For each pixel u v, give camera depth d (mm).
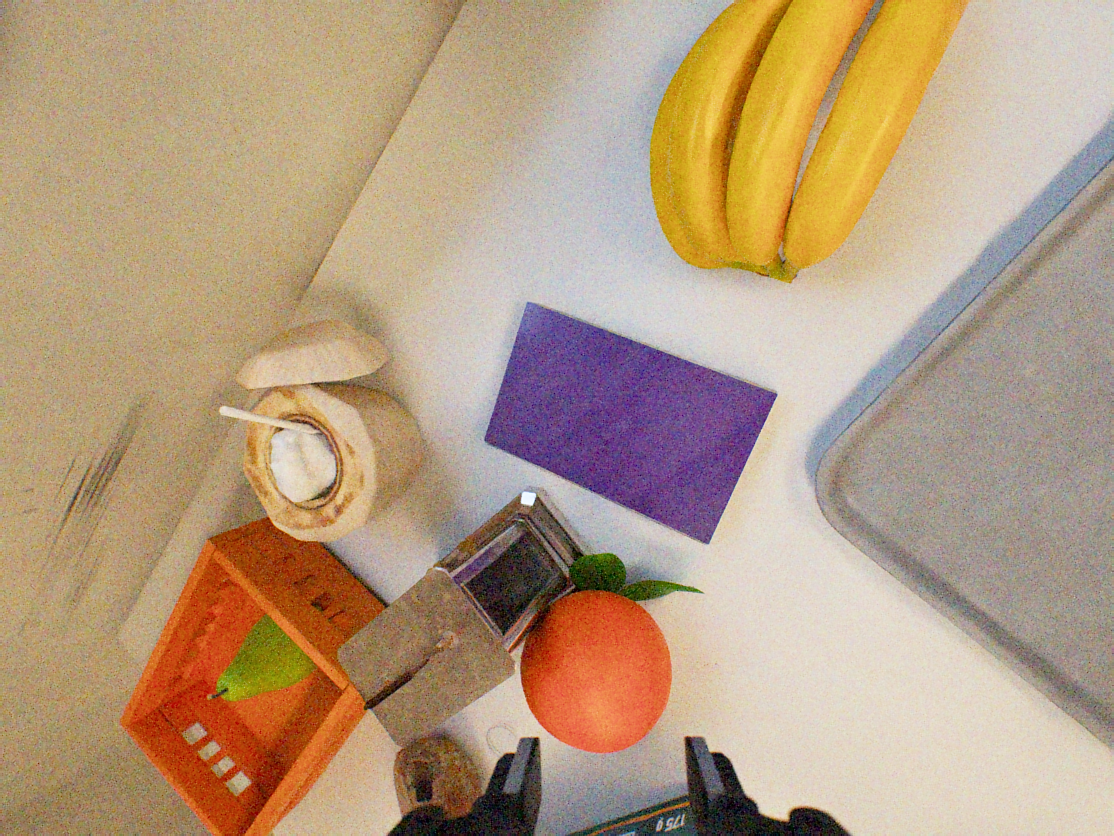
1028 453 304
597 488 377
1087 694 309
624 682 308
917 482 325
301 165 399
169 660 492
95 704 774
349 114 399
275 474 366
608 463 371
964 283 305
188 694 559
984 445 310
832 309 329
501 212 394
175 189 342
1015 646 313
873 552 325
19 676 586
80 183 300
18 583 484
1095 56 272
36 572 492
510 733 461
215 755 532
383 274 437
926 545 328
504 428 395
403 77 412
